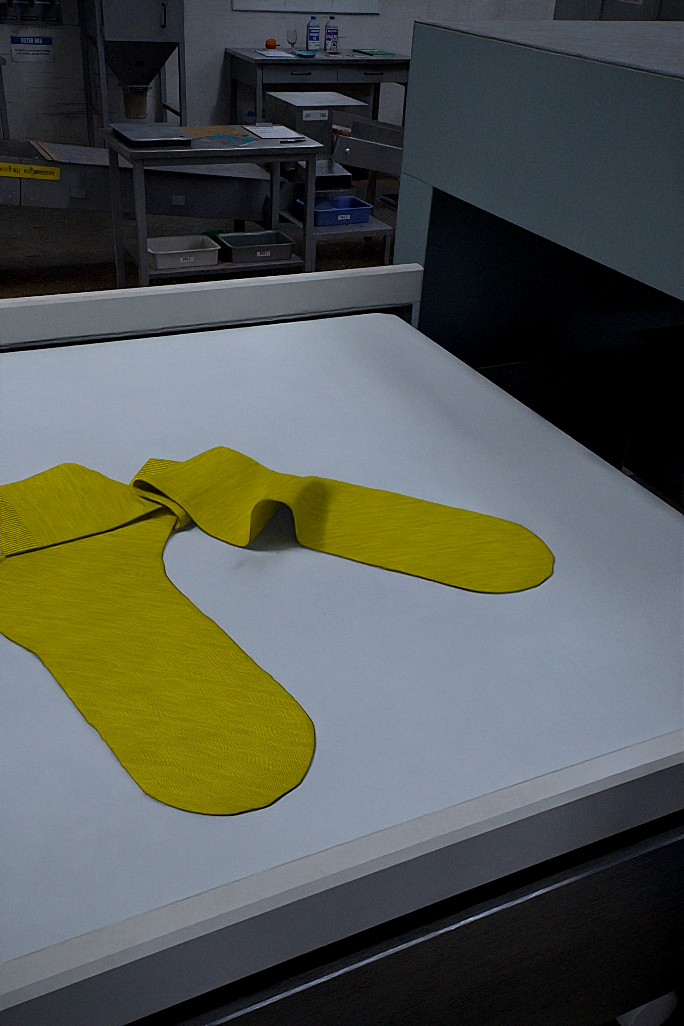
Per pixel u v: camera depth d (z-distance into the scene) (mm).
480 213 1085
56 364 821
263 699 479
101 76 6742
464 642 529
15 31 6896
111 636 514
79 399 765
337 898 351
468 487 678
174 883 389
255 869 396
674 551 621
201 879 391
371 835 364
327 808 425
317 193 5492
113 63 6859
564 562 603
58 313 845
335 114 5765
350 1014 381
